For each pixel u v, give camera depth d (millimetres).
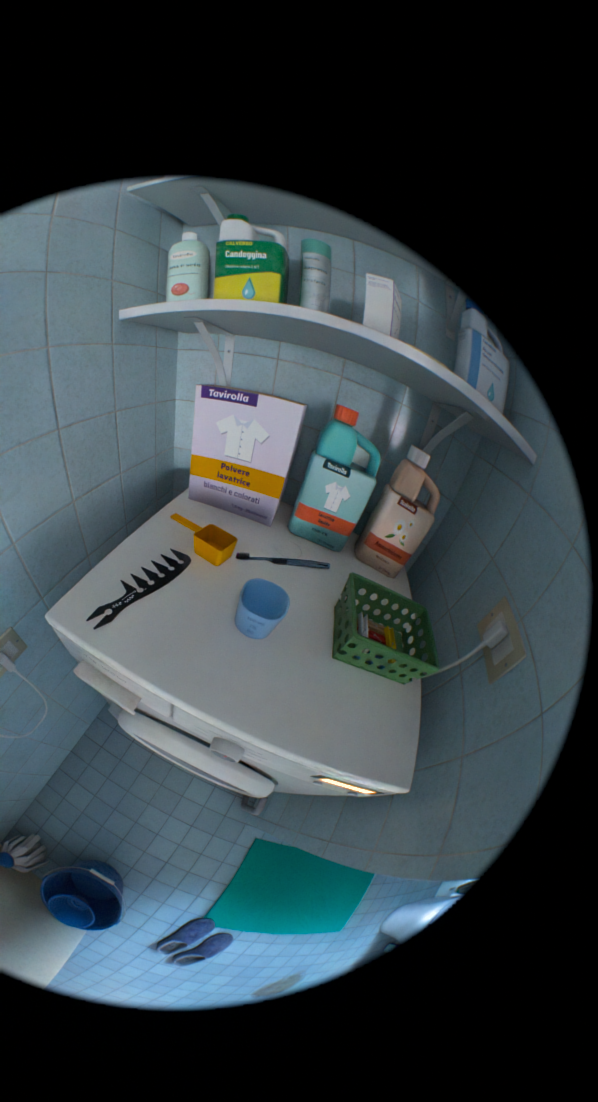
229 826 702
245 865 569
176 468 730
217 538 433
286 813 511
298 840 365
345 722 243
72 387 307
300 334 235
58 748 778
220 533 422
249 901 435
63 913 275
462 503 285
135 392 434
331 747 225
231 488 483
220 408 373
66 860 550
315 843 306
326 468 355
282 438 359
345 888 367
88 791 780
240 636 327
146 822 714
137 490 626
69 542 492
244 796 516
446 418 222
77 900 353
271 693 275
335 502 387
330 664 298
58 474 387
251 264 144
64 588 536
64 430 348
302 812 446
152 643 317
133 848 631
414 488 286
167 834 682
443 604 323
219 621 342
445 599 320
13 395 233
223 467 459
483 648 173
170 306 215
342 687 275
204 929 322
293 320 177
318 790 330
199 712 262
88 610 346
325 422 424
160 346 400
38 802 710
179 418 603
